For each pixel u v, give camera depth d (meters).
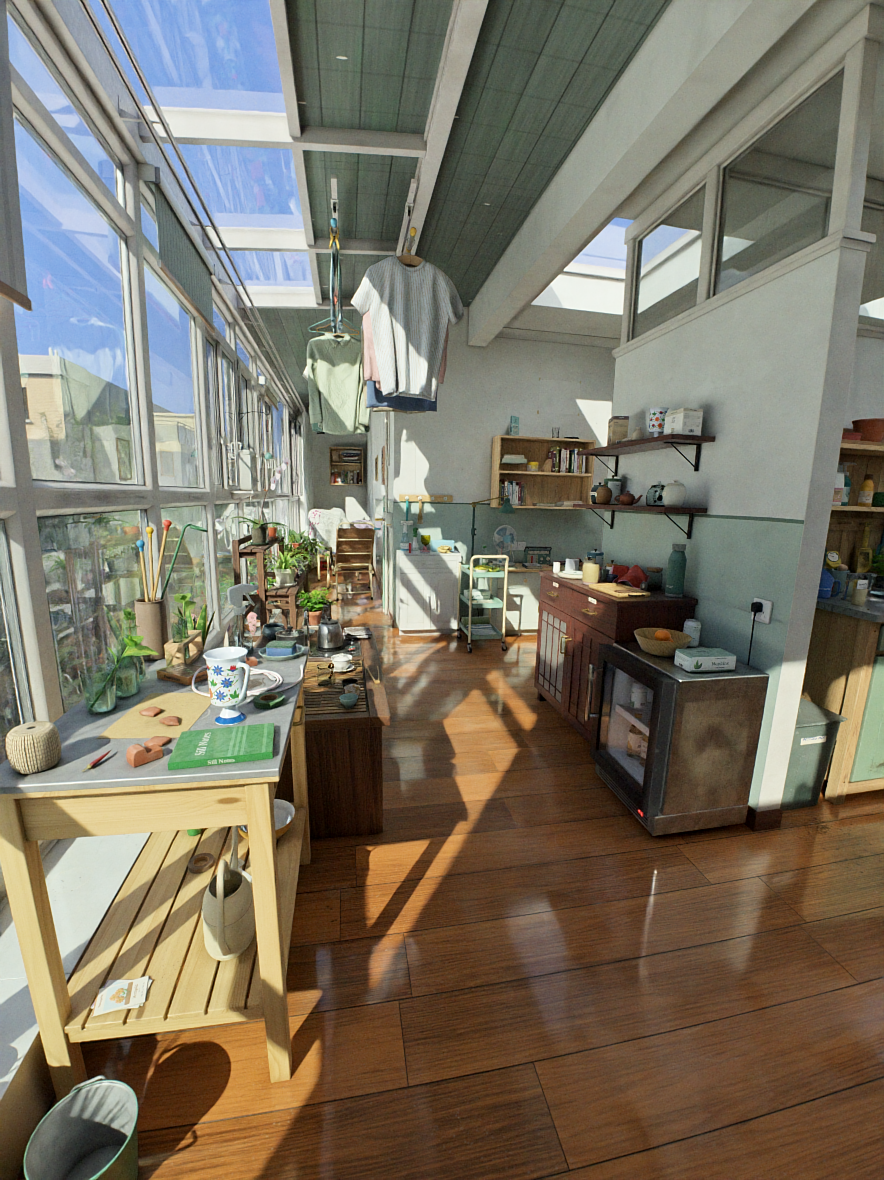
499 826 1.918
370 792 1.817
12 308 1.341
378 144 2.225
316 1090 1.023
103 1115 0.894
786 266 1.696
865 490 2.269
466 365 4.485
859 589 2.035
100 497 1.857
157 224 2.218
